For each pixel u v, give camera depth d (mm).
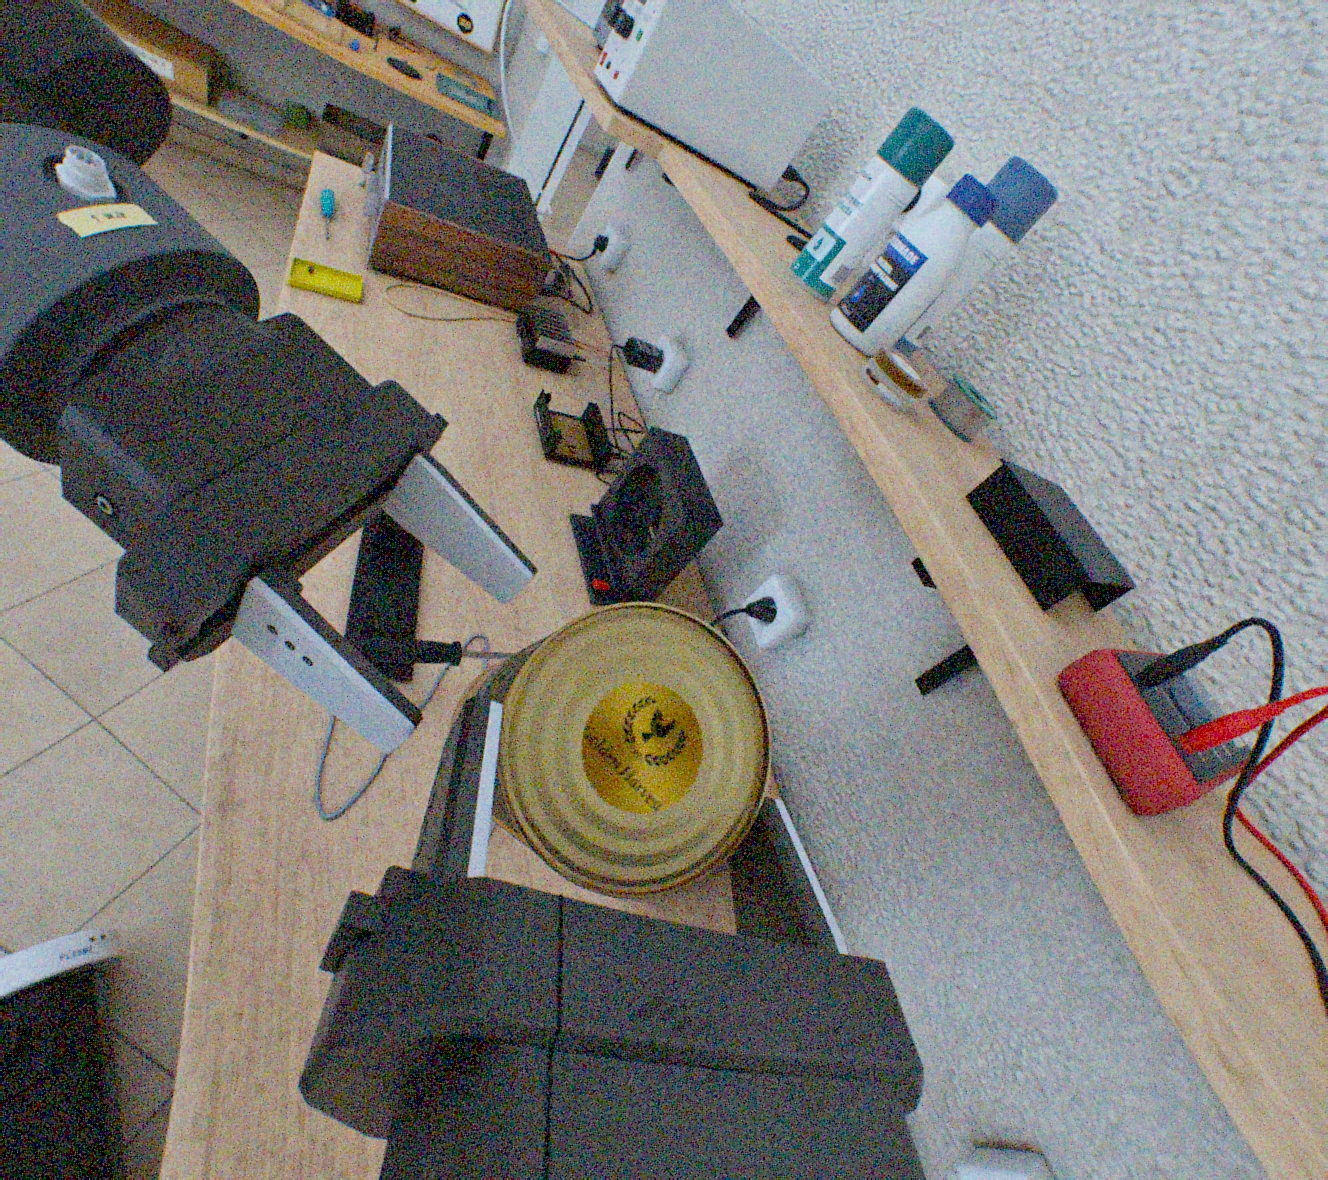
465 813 115
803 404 807
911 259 431
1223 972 230
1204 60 447
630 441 1028
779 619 759
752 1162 78
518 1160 65
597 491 922
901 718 646
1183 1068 405
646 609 175
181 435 144
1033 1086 482
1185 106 454
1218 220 431
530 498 837
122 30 1800
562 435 936
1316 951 288
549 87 1936
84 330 141
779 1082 90
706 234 1024
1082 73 521
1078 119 521
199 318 155
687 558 751
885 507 688
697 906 609
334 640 160
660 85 610
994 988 522
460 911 88
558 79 1922
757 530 861
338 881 453
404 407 198
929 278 435
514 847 549
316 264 873
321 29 1722
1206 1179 391
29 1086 679
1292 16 409
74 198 134
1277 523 392
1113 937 449
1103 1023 447
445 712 592
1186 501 439
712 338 985
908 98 685
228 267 167
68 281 130
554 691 159
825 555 757
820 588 759
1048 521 360
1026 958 503
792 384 826
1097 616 433
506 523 786
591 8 1775
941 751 603
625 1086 79
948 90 639
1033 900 506
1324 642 368
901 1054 103
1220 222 430
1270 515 395
